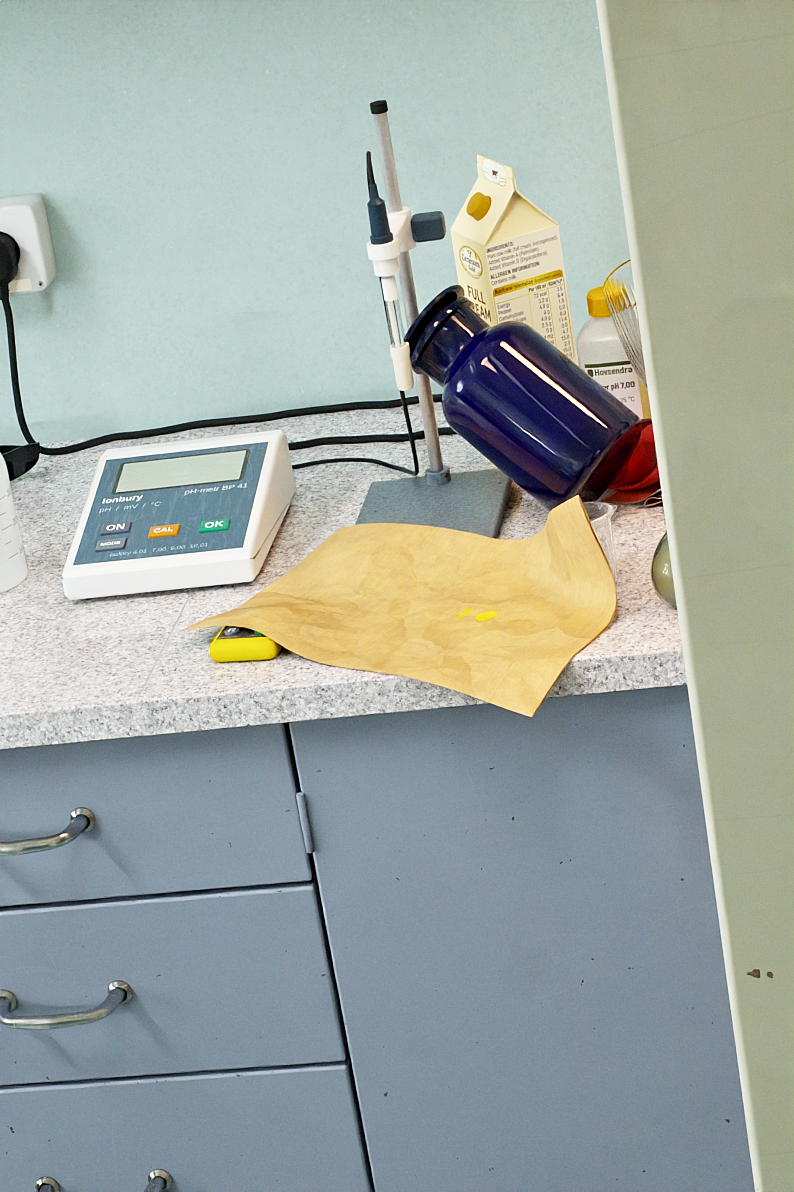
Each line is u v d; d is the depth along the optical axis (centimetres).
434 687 235.9
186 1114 256.1
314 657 241.0
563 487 253.5
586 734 237.8
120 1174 259.3
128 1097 256.3
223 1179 258.0
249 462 268.5
